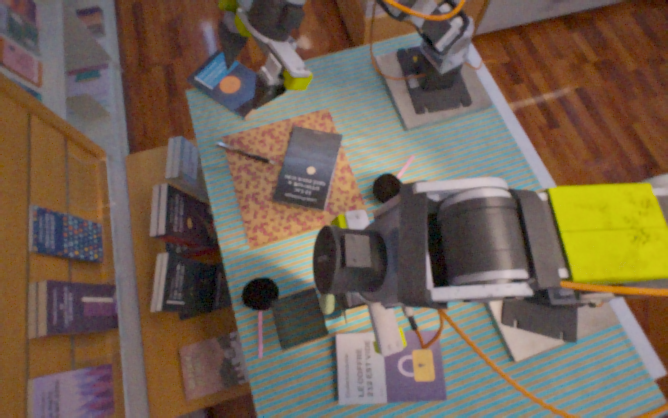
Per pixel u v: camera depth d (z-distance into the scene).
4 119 0.708
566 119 1.810
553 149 1.749
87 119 1.660
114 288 0.815
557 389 0.560
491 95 0.759
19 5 1.319
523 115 1.816
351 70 0.775
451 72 0.682
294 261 0.627
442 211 0.234
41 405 0.598
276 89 0.425
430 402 0.552
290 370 0.566
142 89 1.851
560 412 0.242
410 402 0.552
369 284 0.260
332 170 0.673
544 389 0.560
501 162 0.700
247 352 0.575
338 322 0.592
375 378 0.542
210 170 0.688
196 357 0.940
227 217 0.655
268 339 0.582
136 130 1.765
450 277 0.226
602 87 1.882
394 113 0.737
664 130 1.793
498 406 0.551
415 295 0.207
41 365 0.636
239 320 0.592
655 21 2.050
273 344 0.579
